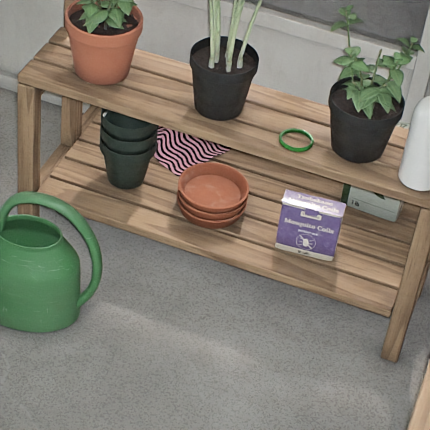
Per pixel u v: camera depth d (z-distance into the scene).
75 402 2.389
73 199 2.634
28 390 2.400
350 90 2.298
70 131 2.774
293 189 2.733
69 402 2.388
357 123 2.268
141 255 2.717
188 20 2.831
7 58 3.086
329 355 2.550
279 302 2.651
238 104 2.388
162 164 2.749
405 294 2.434
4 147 2.948
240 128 2.395
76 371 2.448
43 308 2.470
